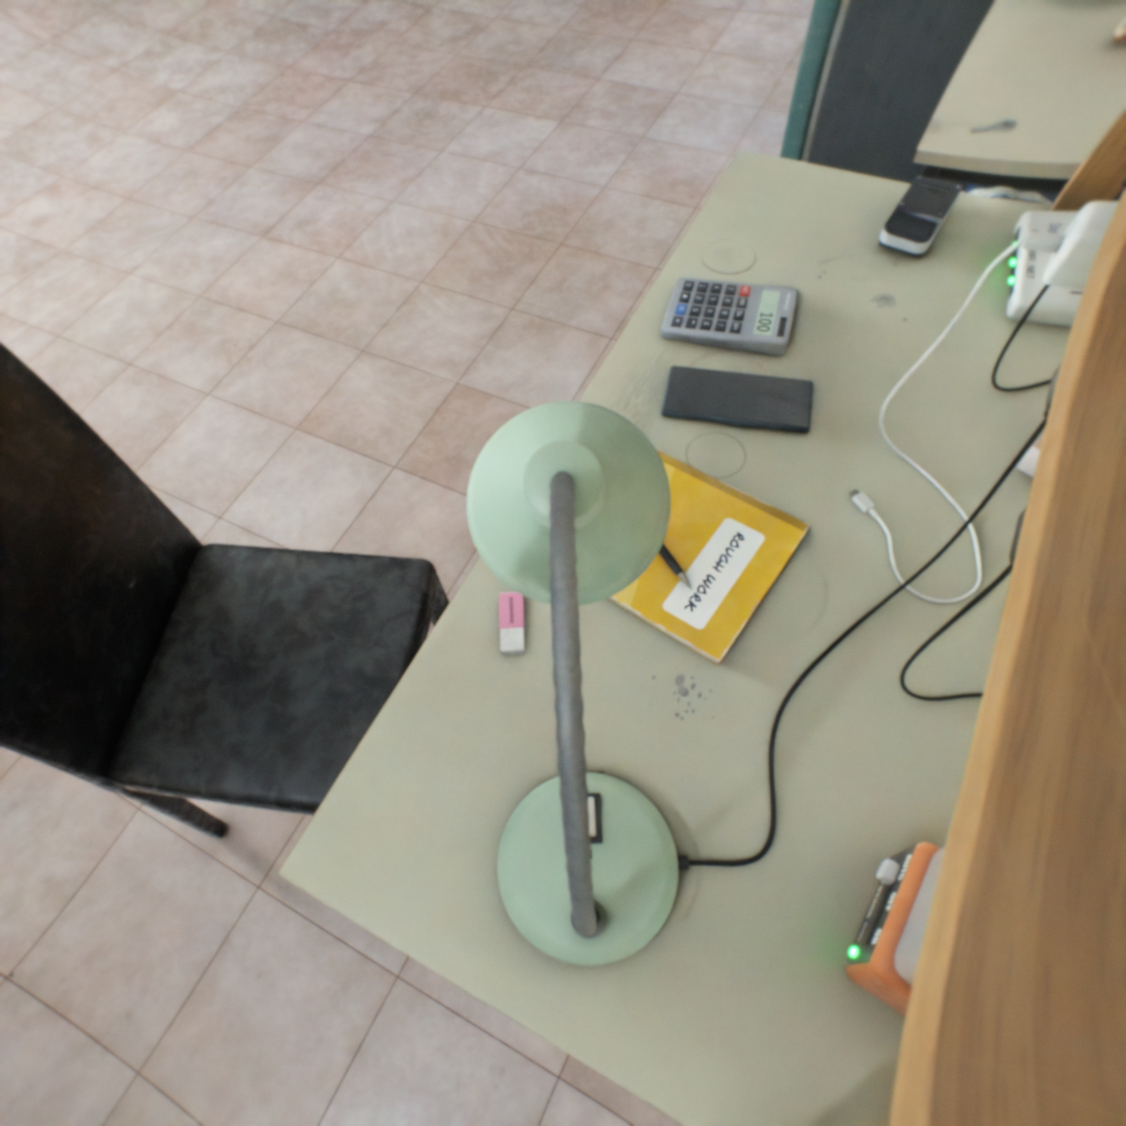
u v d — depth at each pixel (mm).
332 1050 1177
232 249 2295
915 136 1529
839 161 1636
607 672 659
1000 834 190
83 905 1324
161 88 2858
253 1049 1187
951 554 691
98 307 2206
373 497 1746
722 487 741
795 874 563
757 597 675
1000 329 833
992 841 189
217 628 1073
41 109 2801
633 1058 511
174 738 991
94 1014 1236
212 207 2426
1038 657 213
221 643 1060
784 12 2761
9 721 833
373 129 2590
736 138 2380
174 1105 1163
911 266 898
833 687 635
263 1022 1205
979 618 656
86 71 2930
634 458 416
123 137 2697
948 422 771
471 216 2275
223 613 1085
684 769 610
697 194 2241
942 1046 169
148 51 2998
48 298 2248
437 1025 1184
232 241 2317
